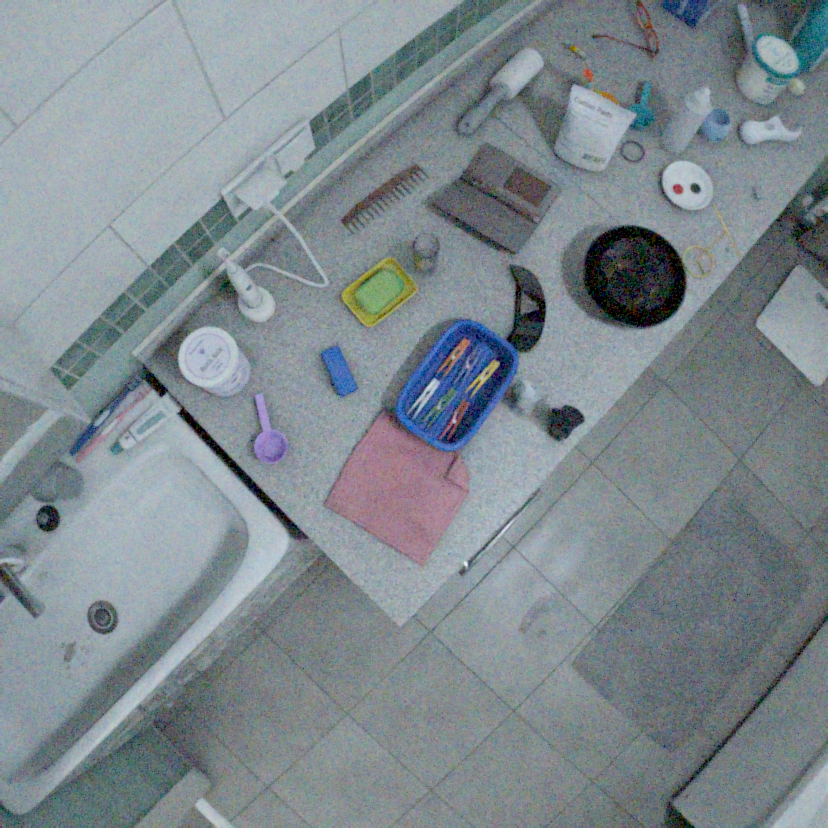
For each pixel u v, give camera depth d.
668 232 1.207
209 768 1.920
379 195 1.211
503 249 1.201
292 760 1.926
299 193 1.179
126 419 1.199
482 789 1.913
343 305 1.186
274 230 1.180
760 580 1.990
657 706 1.938
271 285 1.192
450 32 1.117
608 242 1.156
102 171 0.751
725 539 2.009
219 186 0.976
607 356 1.174
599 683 1.951
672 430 2.064
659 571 1.997
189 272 1.099
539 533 2.022
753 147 1.235
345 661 1.969
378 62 1.031
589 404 1.162
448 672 1.965
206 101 0.801
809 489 2.036
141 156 0.787
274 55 0.828
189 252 1.052
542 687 1.957
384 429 1.143
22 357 0.768
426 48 1.105
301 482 1.144
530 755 1.928
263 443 1.147
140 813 1.505
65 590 1.284
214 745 1.931
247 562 1.165
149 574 1.297
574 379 1.168
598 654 1.963
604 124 1.080
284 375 1.169
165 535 1.305
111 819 1.389
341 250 1.200
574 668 1.958
